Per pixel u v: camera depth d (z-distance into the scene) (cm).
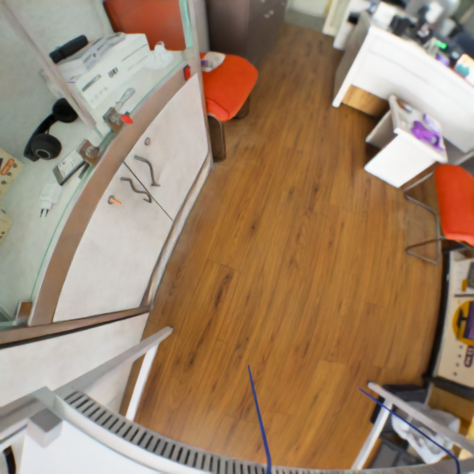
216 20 86.6
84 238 36.3
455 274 90.3
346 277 99.6
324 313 94.3
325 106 135.9
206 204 107.8
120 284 57.0
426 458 36.3
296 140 122.8
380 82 98.9
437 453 33.8
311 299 96.2
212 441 73.3
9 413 11.4
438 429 33.9
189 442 72.4
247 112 117.7
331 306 95.3
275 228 105.5
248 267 99.7
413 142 78.1
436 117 96.5
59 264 30.5
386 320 93.2
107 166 36.1
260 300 95.5
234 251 101.5
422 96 89.7
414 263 102.9
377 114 127.8
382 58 82.1
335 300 96.2
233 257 100.7
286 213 108.0
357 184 115.8
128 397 77.9
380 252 104.0
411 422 53.7
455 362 65.8
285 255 101.8
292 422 77.5
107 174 37.1
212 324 91.6
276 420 78.0
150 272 78.3
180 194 82.5
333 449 71.2
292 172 115.4
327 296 96.7
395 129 78.5
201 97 62.3
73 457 14.0
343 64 123.6
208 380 83.7
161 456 16.2
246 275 98.6
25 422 12.0
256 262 100.4
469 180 65.6
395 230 108.4
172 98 47.1
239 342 89.7
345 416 77.7
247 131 123.1
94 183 34.3
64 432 15.2
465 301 75.6
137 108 37.6
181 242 101.8
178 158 67.6
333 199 111.8
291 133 124.4
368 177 118.0
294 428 76.4
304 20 209.4
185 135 65.0
